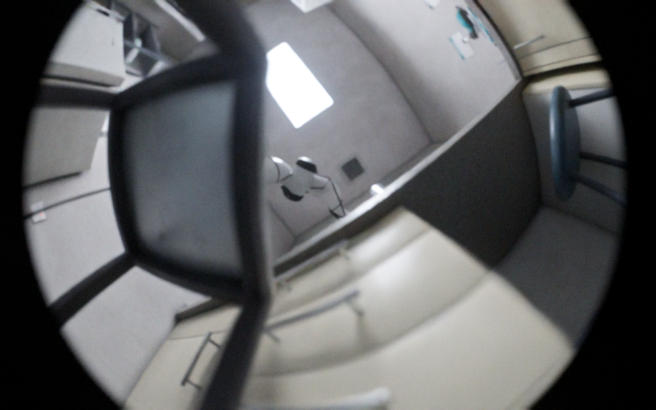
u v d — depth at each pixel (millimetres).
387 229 350
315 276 356
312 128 2197
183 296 620
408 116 2176
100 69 158
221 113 204
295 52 1993
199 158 214
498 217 424
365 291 238
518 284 317
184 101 197
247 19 108
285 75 2045
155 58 954
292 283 381
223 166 217
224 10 73
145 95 170
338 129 2204
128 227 221
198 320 428
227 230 234
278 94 2092
